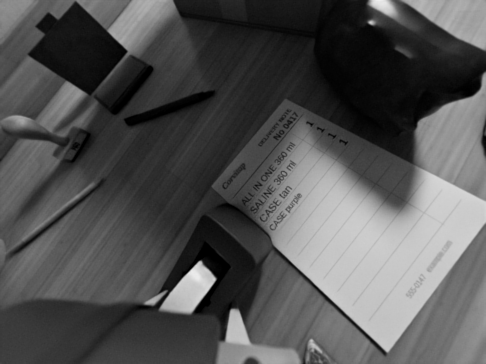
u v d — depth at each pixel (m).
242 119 0.196
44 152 0.280
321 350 0.119
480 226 0.118
